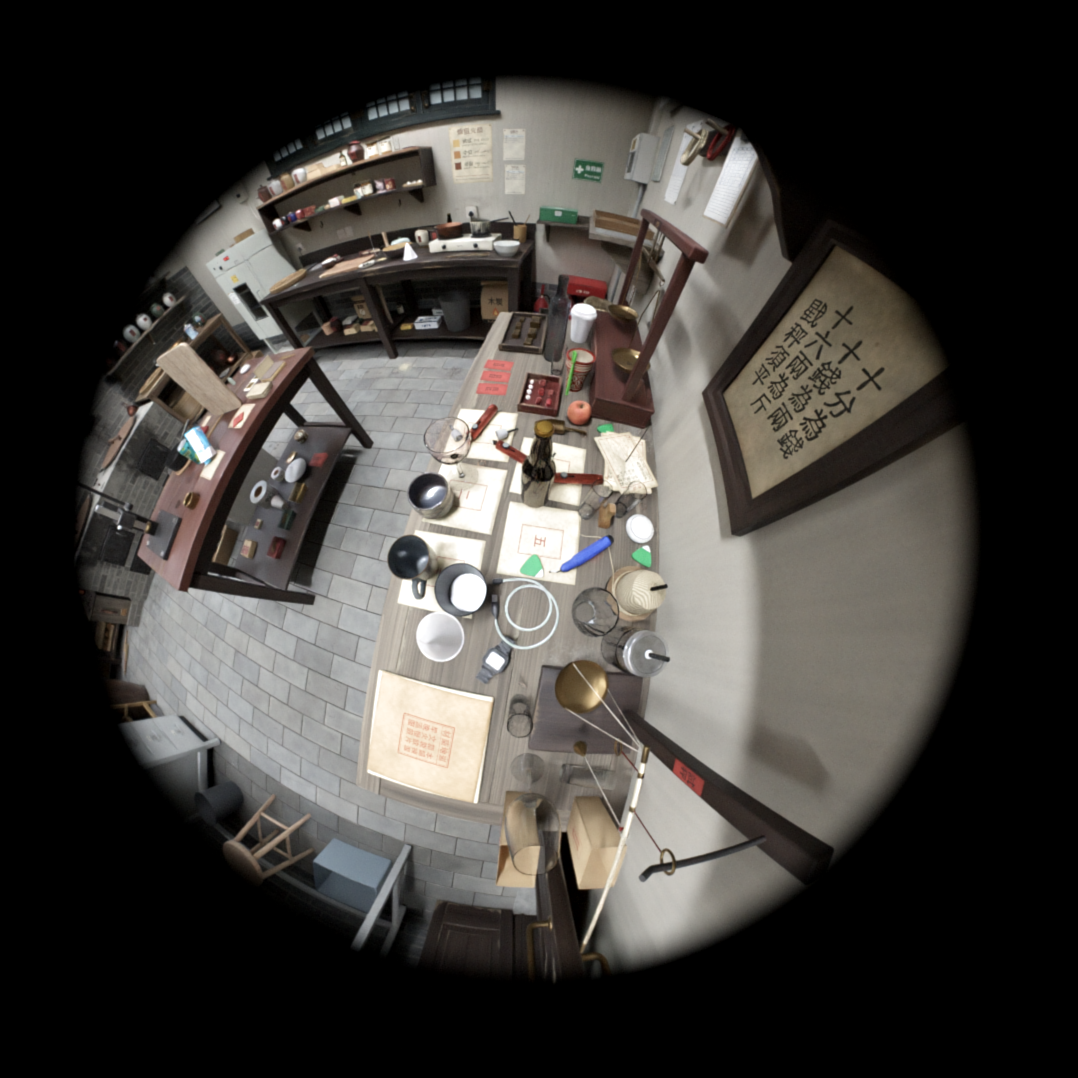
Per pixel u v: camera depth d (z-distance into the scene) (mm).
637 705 413
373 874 583
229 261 774
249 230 709
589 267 1460
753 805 113
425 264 1108
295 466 1165
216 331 1533
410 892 631
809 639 166
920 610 68
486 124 531
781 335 206
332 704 1032
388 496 1447
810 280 136
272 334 1584
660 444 617
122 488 747
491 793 363
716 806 139
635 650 346
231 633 1072
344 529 1365
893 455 93
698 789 170
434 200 1013
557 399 641
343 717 1012
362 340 1736
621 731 395
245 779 739
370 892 550
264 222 739
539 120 505
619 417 642
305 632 1146
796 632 184
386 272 1134
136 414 839
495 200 1035
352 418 1298
